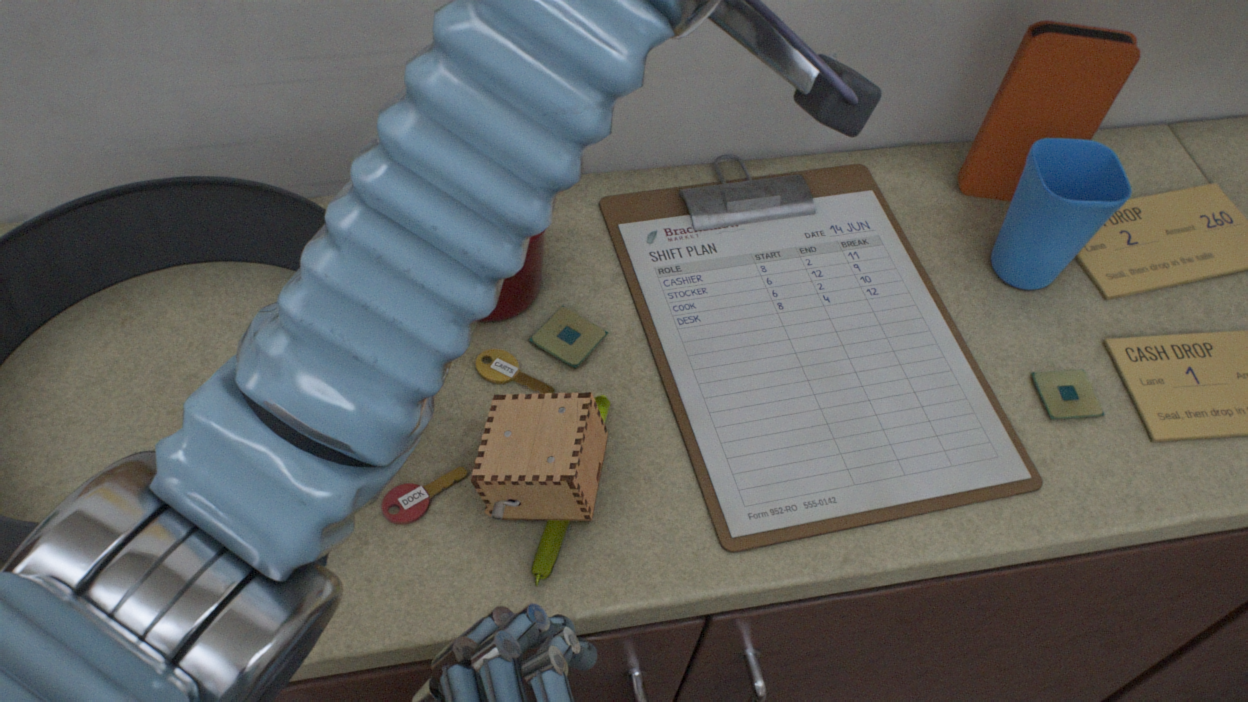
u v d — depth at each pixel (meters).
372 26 0.684
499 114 0.287
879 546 0.655
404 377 0.322
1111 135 0.893
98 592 0.322
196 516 0.339
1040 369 0.744
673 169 0.830
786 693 0.831
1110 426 0.721
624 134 0.805
